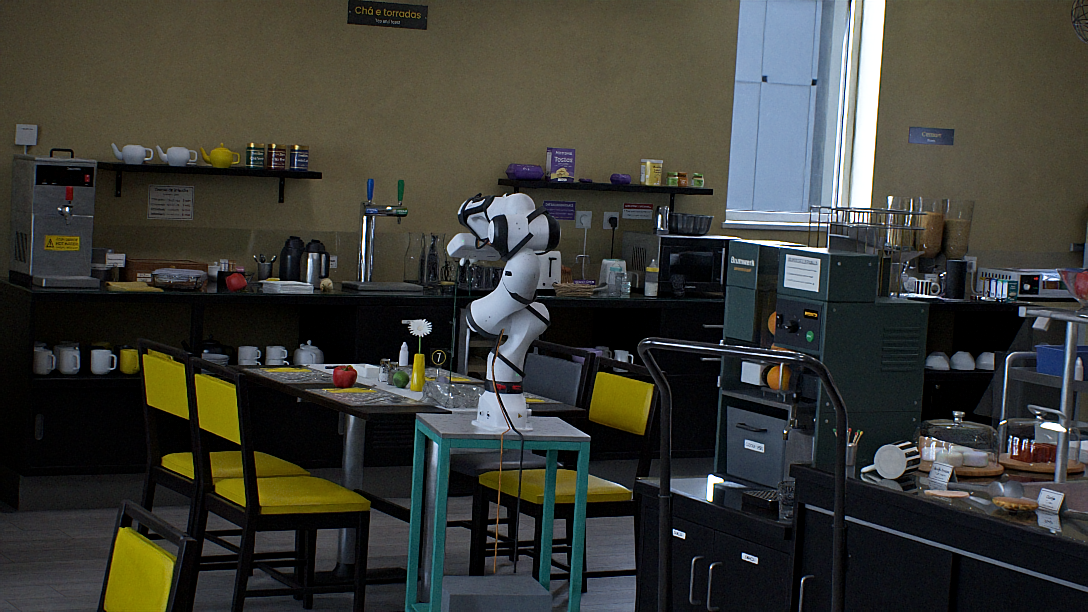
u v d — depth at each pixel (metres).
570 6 10.855
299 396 7.656
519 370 7.015
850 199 12.009
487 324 6.977
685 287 10.852
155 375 7.829
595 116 10.987
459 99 10.614
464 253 7.355
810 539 5.662
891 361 6.011
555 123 10.881
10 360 9.308
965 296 12.002
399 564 8.598
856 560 5.502
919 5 11.889
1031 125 12.352
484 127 10.694
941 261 12.140
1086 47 12.490
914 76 11.921
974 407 11.615
